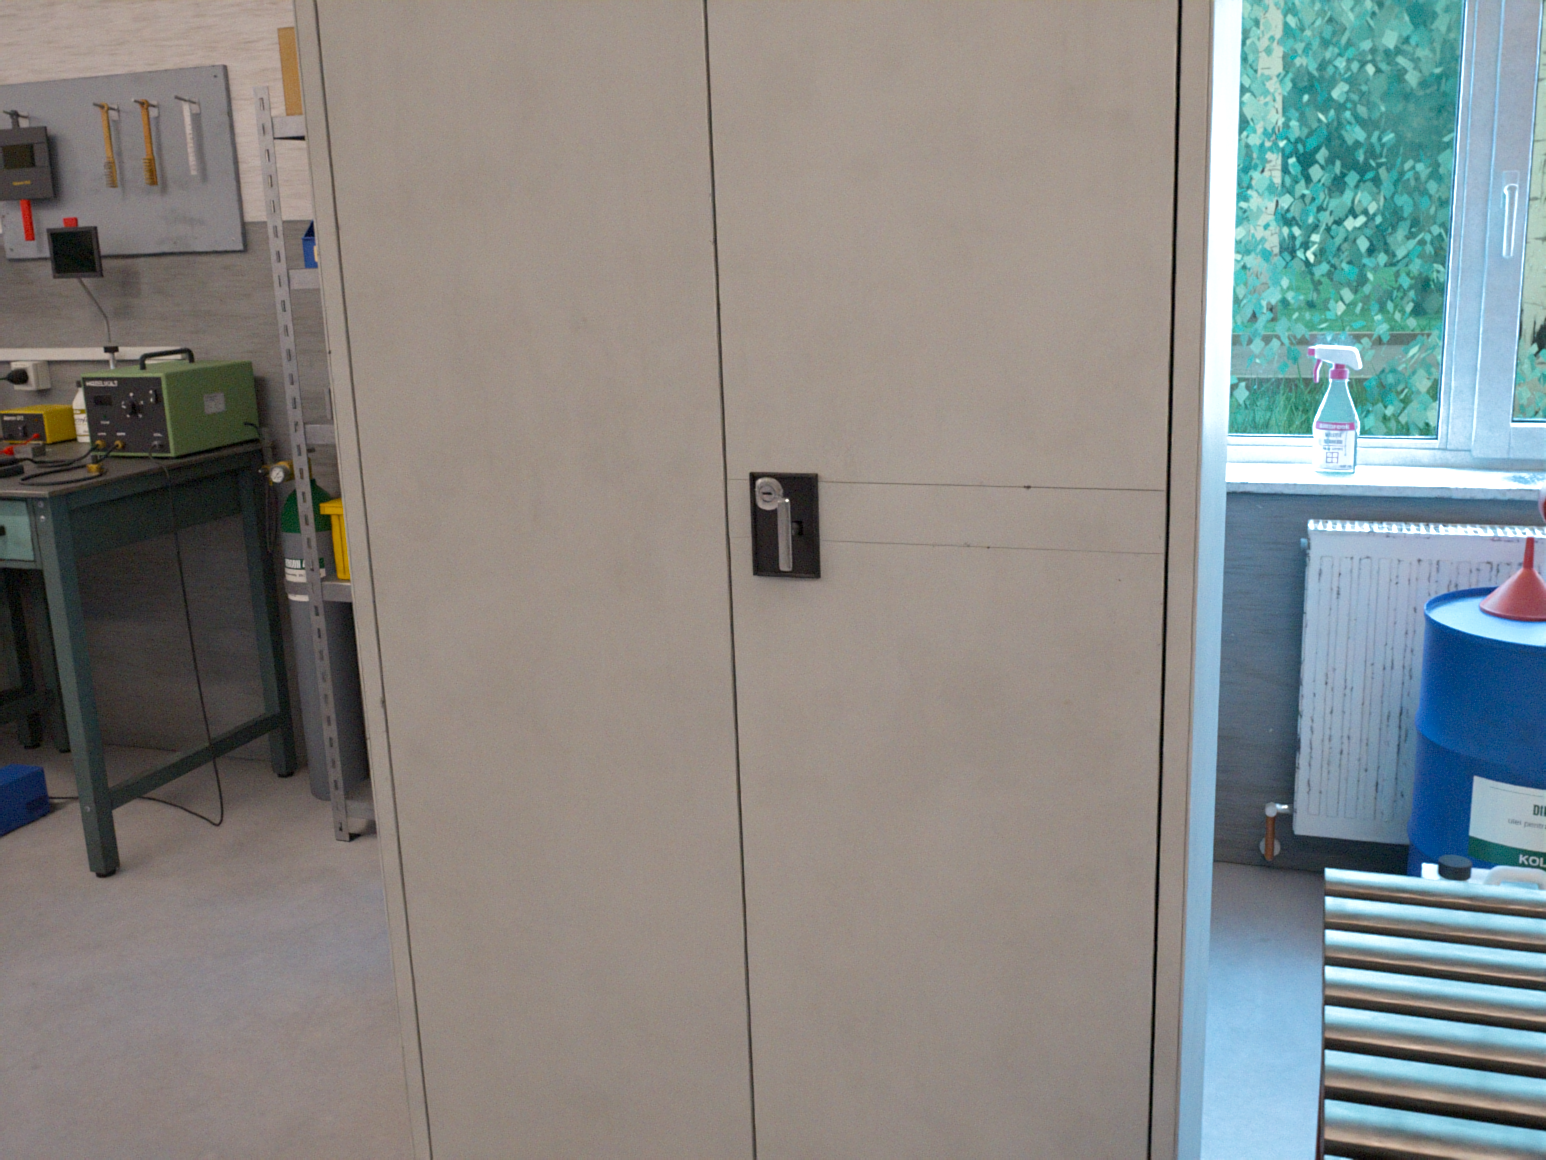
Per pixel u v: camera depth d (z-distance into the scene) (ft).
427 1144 6.016
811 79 4.493
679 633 5.083
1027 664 4.691
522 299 4.991
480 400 5.134
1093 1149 5.007
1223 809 9.983
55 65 11.778
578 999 5.588
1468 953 3.013
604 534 5.092
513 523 5.204
